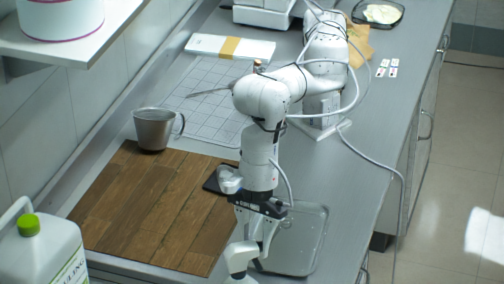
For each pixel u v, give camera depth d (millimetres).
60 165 2285
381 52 2834
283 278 2066
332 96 2450
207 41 2862
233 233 2187
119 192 2309
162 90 2679
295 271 2082
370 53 2793
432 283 3266
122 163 2402
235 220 2220
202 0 2946
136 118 2385
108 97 2475
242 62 2792
